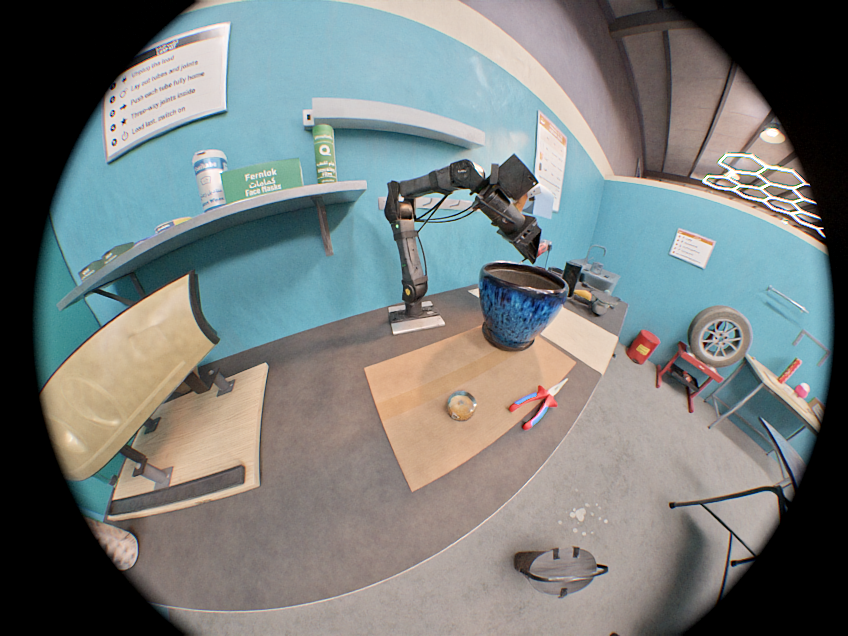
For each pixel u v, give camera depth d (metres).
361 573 0.099
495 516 0.609
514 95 0.439
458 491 0.212
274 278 0.454
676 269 0.938
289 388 0.366
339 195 0.339
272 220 0.368
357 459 0.251
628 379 1.252
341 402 0.352
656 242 1.060
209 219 0.167
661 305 1.185
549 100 0.501
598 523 0.423
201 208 0.217
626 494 0.486
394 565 0.115
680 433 0.609
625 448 0.734
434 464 0.250
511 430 0.299
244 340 0.466
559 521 0.510
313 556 0.103
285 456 0.227
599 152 0.981
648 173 2.633
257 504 0.138
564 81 0.428
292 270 0.479
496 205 0.287
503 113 0.488
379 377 0.417
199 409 0.226
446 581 0.345
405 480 0.228
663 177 2.254
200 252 0.266
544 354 0.475
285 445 0.245
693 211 0.577
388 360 0.468
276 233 0.394
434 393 0.380
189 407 0.217
